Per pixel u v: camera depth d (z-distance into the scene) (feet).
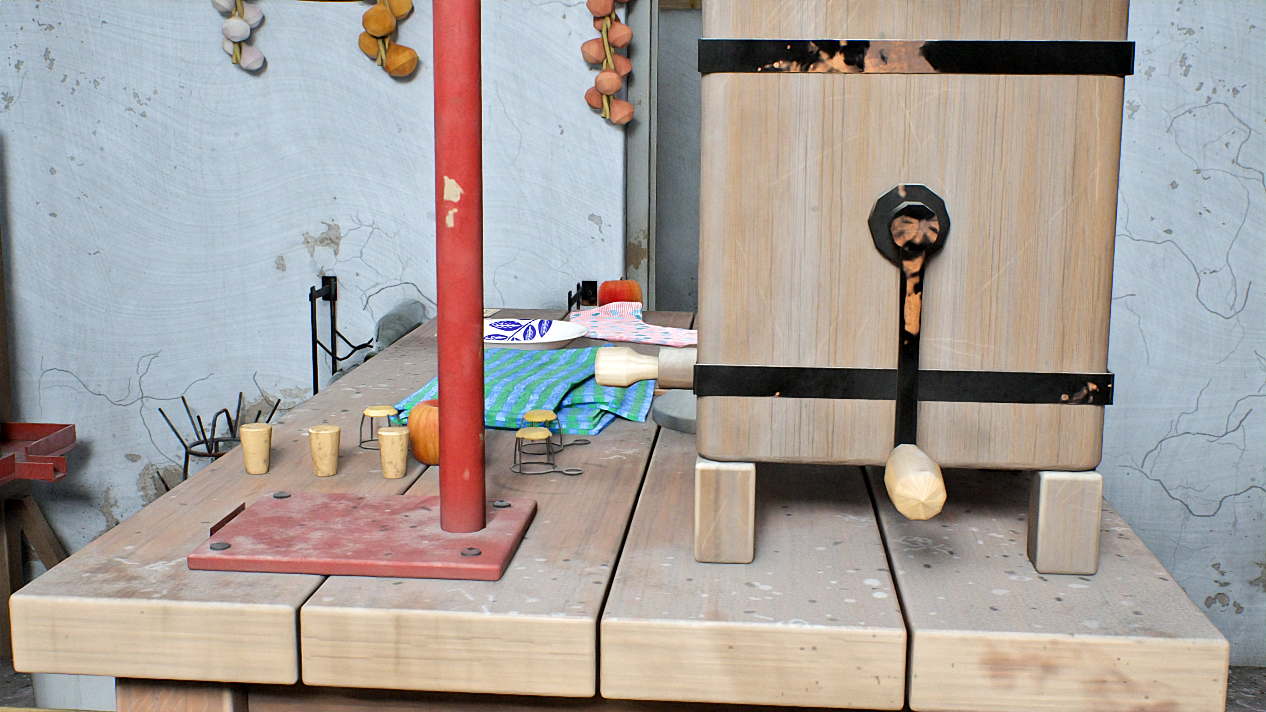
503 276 9.572
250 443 3.375
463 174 2.724
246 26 9.095
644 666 2.482
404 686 2.527
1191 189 9.109
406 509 3.004
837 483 3.362
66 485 10.080
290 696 2.796
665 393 4.065
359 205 9.575
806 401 2.698
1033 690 2.430
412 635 2.509
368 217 9.583
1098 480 2.677
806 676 2.460
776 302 2.672
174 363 9.866
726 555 2.760
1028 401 2.658
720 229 2.659
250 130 9.554
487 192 9.496
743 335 2.688
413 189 9.526
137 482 10.031
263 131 9.548
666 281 19.777
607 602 2.565
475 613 2.499
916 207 2.493
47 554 9.456
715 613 2.503
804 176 2.630
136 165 9.660
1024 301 2.633
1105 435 9.411
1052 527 2.697
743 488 2.736
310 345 9.766
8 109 9.671
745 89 2.614
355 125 9.489
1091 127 2.573
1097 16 2.541
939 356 2.663
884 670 2.446
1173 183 9.112
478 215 2.760
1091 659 2.413
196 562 2.697
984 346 2.653
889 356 2.671
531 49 9.323
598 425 3.885
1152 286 9.230
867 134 2.608
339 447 3.671
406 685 2.525
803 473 3.451
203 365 9.851
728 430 2.720
